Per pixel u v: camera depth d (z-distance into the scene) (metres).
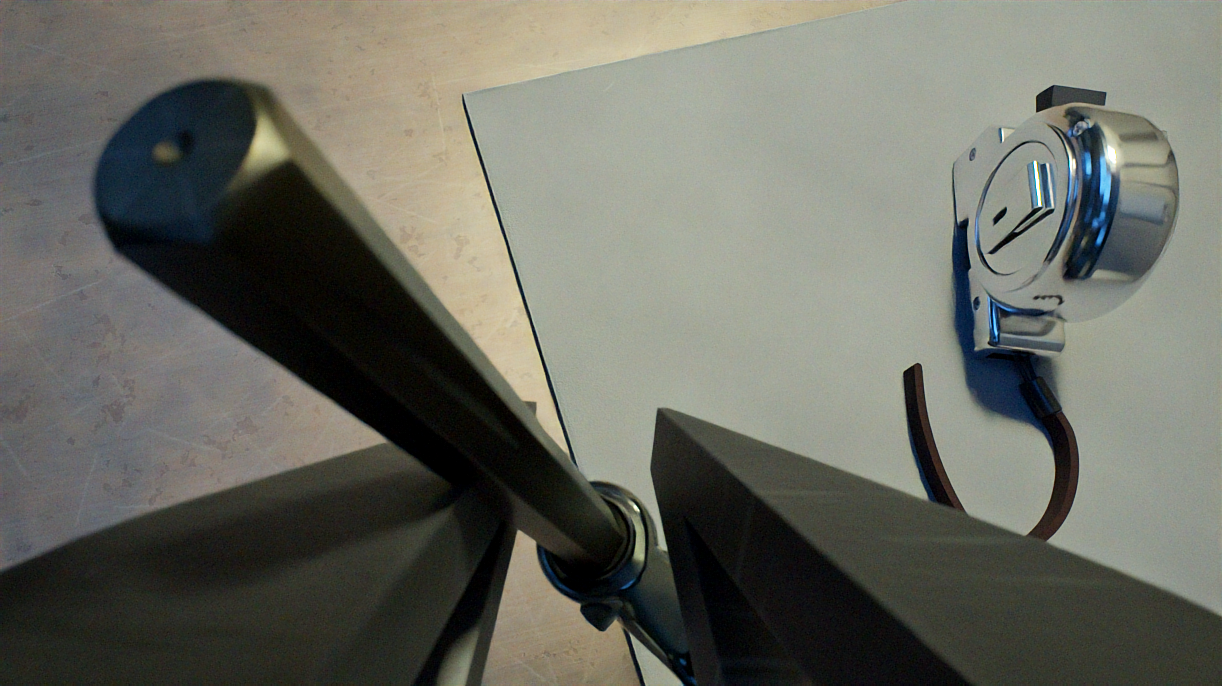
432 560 0.051
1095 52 0.285
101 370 0.220
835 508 0.060
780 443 0.226
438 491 0.059
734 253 0.245
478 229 0.244
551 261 0.240
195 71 0.256
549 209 0.246
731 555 0.070
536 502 0.068
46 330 0.223
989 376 0.238
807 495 0.063
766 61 0.272
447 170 0.251
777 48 0.274
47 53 0.254
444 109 0.258
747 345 0.235
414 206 0.245
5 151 0.241
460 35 0.269
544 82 0.262
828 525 0.056
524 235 0.242
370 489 0.058
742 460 0.074
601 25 0.275
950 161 0.264
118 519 0.207
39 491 0.208
